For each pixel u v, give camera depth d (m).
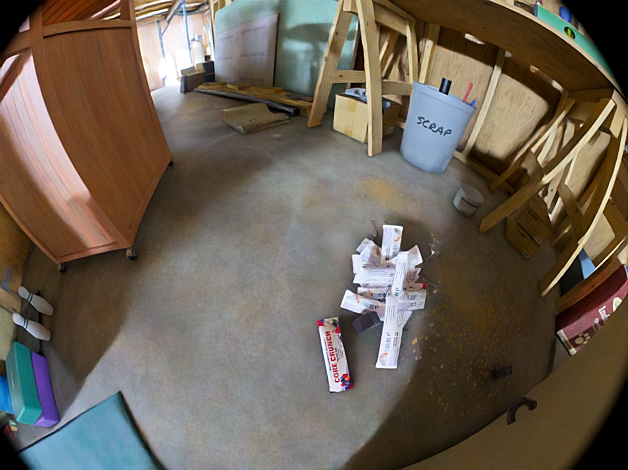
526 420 0.065
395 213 0.593
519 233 0.479
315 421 0.274
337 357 0.339
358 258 0.466
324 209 0.593
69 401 0.169
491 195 0.718
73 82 0.140
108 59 0.217
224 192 0.640
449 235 0.544
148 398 0.262
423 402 0.277
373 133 0.734
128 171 0.440
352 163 0.761
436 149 0.673
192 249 0.499
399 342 0.338
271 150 0.815
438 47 0.611
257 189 0.647
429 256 0.490
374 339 0.371
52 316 0.302
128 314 0.372
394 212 0.595
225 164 0.752
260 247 0.507
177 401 0.273
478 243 0.527
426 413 0.261
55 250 0.349
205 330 0.374
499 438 0.076
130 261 0.466
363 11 0.378
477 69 0.532
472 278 0.448
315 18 0.837
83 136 0.233
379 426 0.259
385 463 0.205
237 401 0.292
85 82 0.177
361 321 0.353
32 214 0.218
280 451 0.234
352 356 0.352
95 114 0.253
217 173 0.713
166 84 3.960
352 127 0.879
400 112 1.109
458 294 0.422
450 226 0.569
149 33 2.457
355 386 0.314
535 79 0.278
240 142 0.876
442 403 0.267
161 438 0.211
